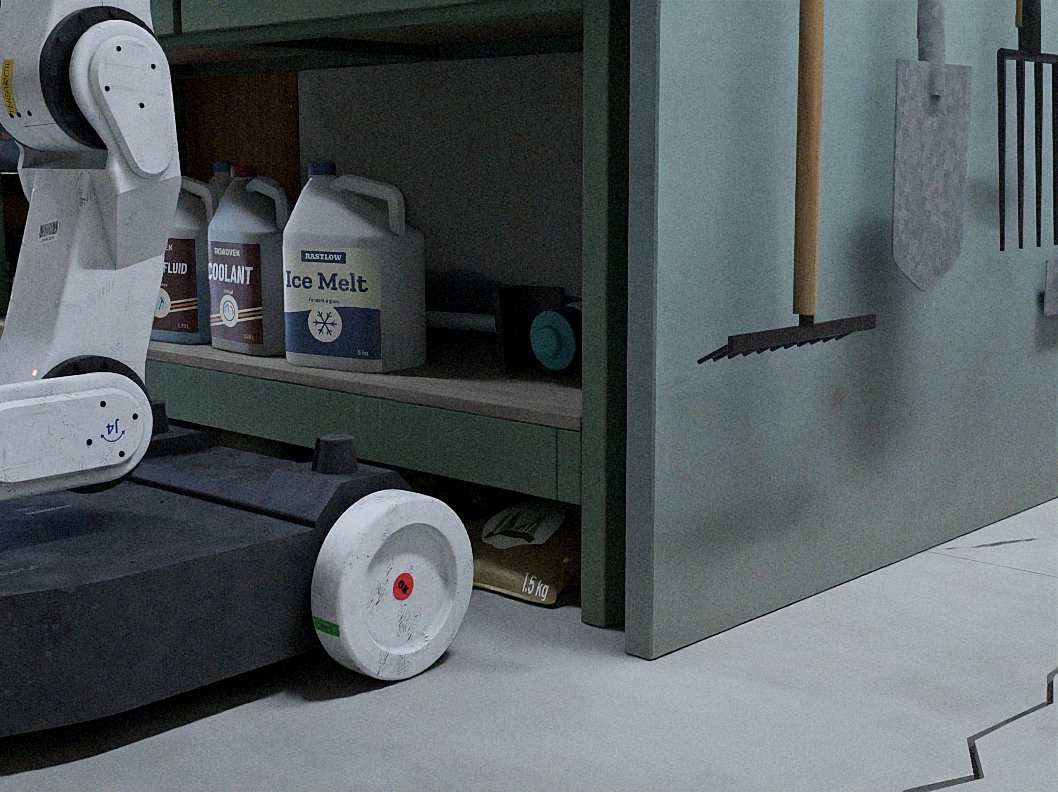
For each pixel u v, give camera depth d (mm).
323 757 1348
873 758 1343
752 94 1624
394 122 2639
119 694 1348
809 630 1706
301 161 2836
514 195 2455
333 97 2747
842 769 1319
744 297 1656
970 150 2015
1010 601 1816
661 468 1576
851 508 1883
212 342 2311
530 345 2034
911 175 1772
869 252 1846
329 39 2275
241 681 1544
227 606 1431
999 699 1488
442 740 1386
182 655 1397
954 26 1943
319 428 2038
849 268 1815
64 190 1486
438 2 1750
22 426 1385
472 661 1604
